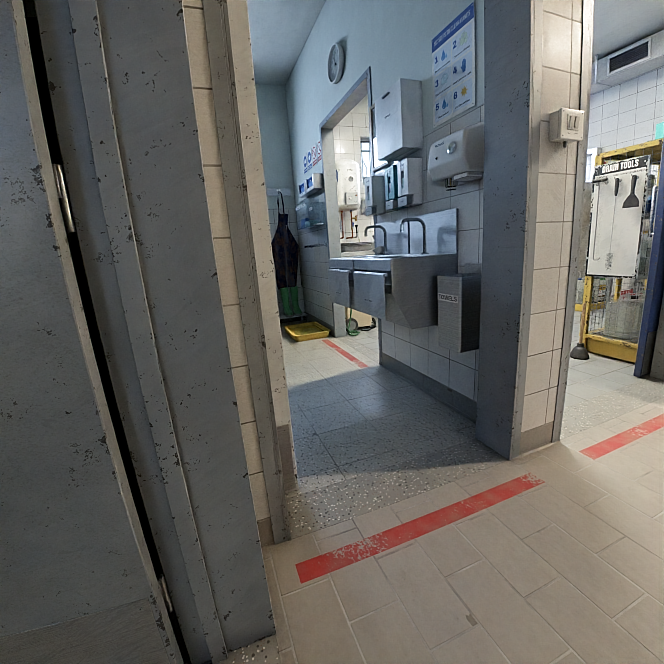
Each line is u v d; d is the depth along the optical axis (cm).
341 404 207.1
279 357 119.2
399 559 100.3
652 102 354.5
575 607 81.1
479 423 156.3
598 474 127.8
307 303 453.4
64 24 45.0
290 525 116.6
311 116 334.7
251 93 99.0
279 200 430.5
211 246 58.5
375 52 209.2
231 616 75.7
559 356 140.2
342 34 246.3
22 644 56.1
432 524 112.3
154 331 58.0
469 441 158.2
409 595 89.1
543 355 136.3
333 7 252.7
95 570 57.8
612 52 355.4
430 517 115.3
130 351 57.3
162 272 56.6
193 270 58.3
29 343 47.8
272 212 430.2
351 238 470.7
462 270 167.8
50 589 55.9
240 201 83.9
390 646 77.1
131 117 50.5
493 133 124.3
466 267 164.3
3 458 49.6
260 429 98.4
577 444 148.0
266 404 97.5
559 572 90.9
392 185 197.8
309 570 98.8
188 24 72.4
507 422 139.9
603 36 324.6
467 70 143.2
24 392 48.8
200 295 59.5
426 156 179.9
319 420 189.4
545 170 117.2
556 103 113.2
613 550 95.4
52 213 45.9
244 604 76.3
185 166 54.6
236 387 93.8
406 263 159.4
